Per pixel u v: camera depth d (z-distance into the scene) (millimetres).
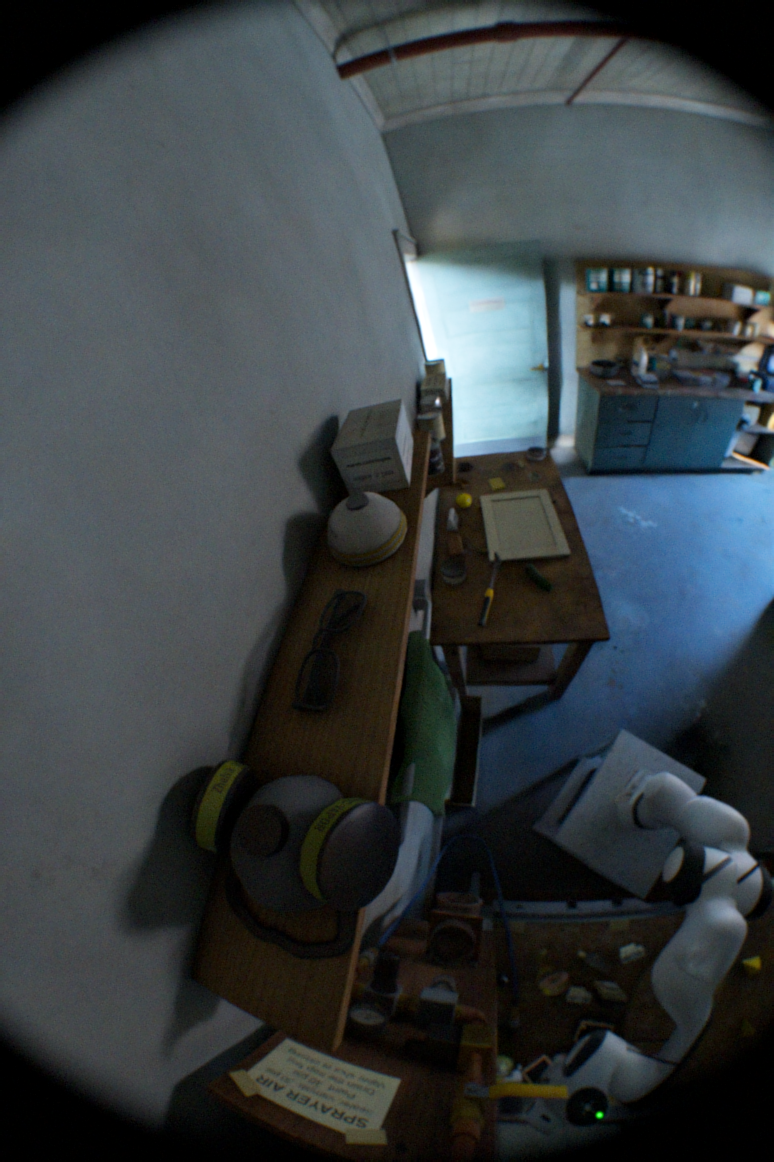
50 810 113
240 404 309
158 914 152
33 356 112
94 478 167
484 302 2093
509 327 2222
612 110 690
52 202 80
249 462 328
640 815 673
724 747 1143
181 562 243
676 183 940
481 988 295
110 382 168
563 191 1309
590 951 477
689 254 1324
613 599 1931
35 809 105
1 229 61
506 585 1280
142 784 180
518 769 1505
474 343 2393
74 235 106
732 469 2182
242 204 256
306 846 164
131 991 99
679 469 2393
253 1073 100
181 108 121
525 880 1137
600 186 1190
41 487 133
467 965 373
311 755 275
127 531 194
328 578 415
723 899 229
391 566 398
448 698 927
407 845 866
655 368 2074
